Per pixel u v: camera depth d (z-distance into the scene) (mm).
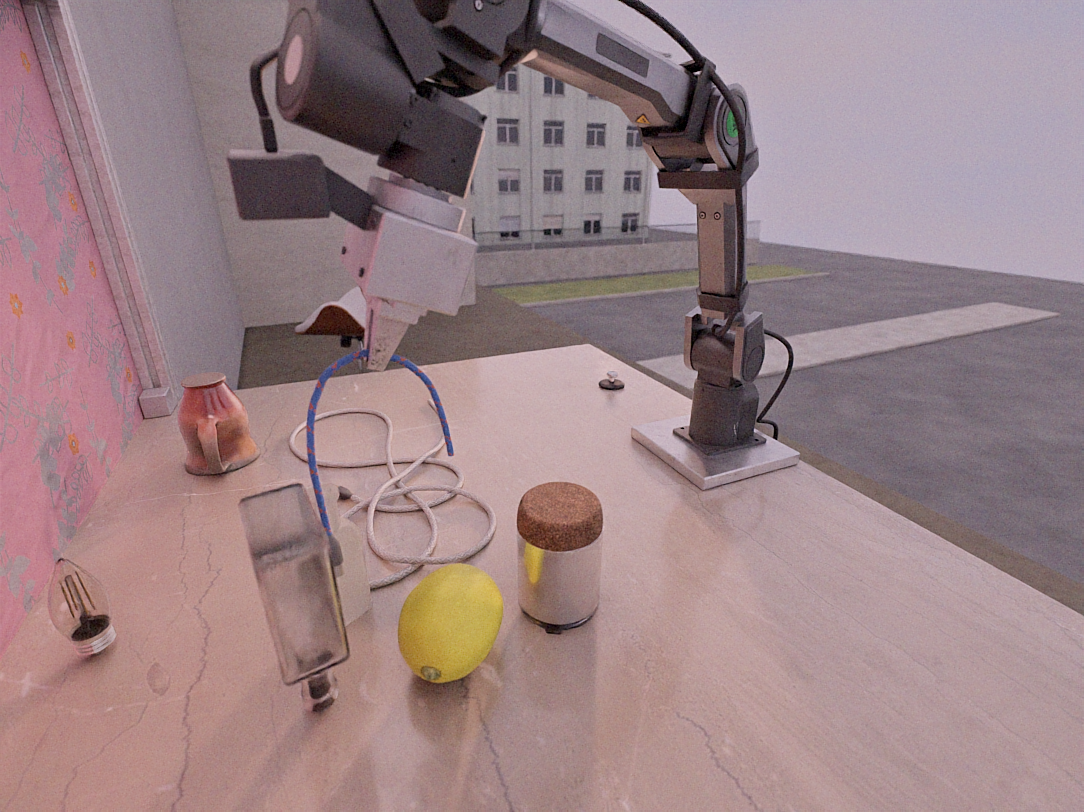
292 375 3297
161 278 1697
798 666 410
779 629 444
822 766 340
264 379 3230
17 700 381
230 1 3603
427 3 301
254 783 330
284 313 4429
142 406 817
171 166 2270
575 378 1000
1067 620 454
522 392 934
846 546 545
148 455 717
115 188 749
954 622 452
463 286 337
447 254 324
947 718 371
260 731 360
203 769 337
